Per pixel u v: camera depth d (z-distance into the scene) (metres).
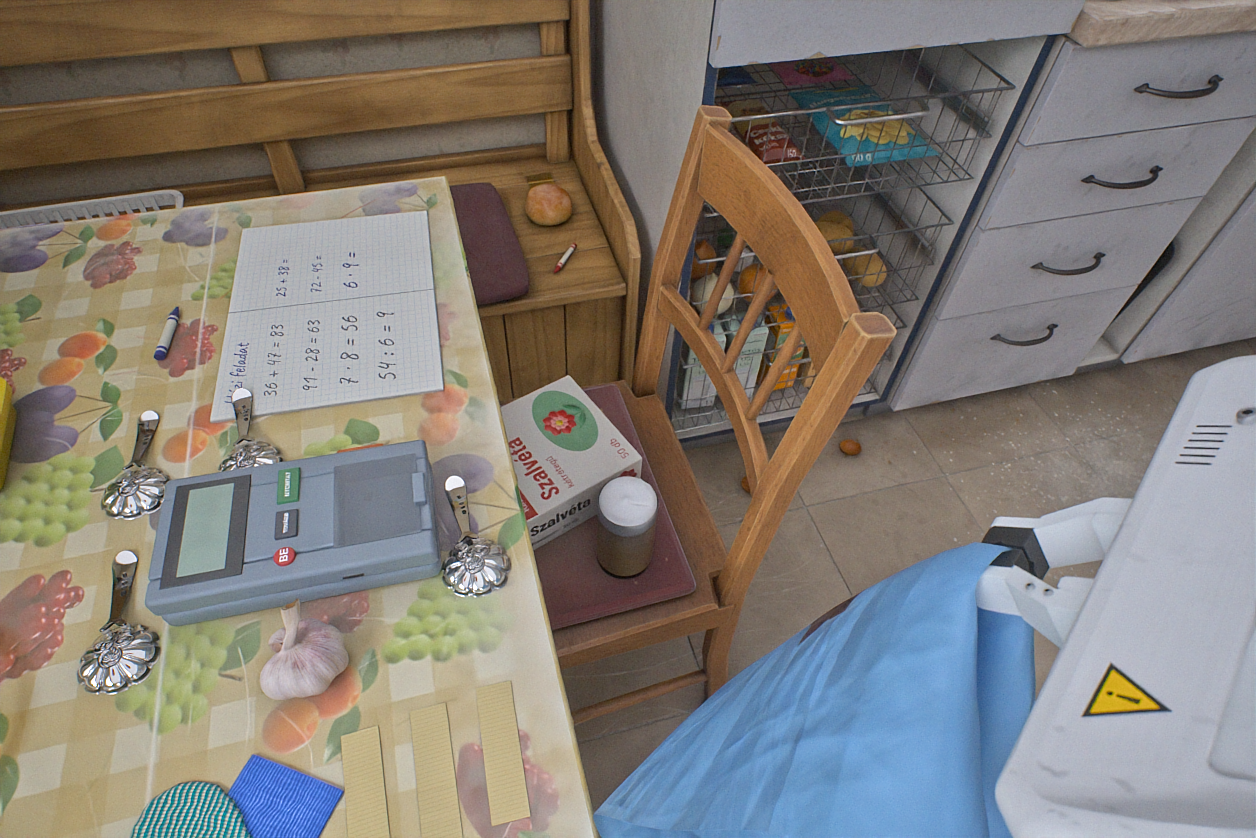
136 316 0.751
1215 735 0.164
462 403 0.690
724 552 0.928
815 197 1.673
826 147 1.588
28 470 0.627
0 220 1.136
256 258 0.811
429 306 0.769
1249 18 1.004
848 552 1.462
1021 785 0.176
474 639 0.543
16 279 0.782
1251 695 0.169
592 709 1.074
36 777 0.475
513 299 1.222
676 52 0.984
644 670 1.297
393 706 0.511
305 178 1.406
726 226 1.744
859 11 0.876
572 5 1.264
